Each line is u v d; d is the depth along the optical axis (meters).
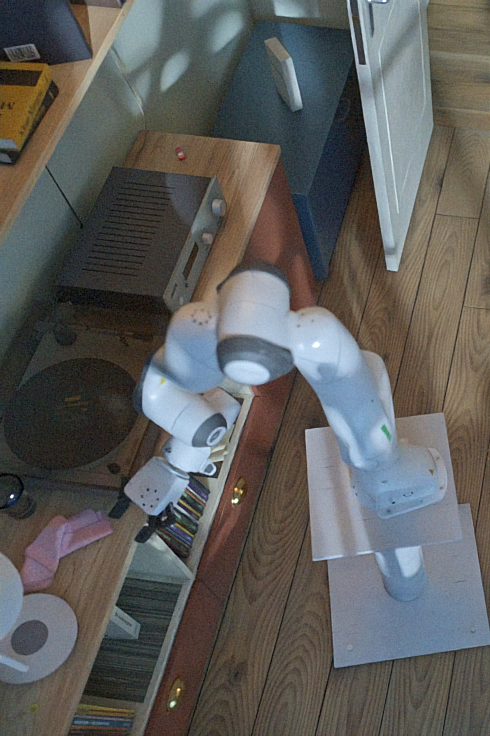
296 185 2.706
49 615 1.717
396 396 2.868
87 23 1.837
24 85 1.651
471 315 3.037
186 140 2.403
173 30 2.578
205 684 2.398
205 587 2.276
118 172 2.181
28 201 1.990
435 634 2.461
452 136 3.478
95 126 2.226
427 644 2.447
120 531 1.826
